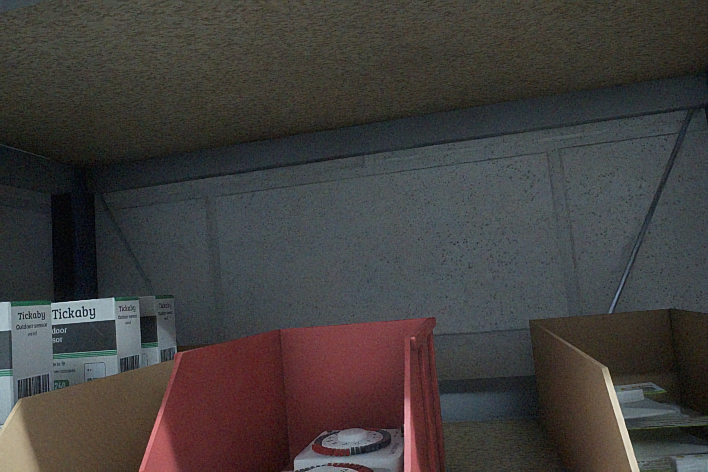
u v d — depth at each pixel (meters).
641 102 0.605
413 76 0.535
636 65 0.555
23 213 0.699
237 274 0.720
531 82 0.579
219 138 0.677
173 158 0.729
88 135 0.619
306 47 0.451
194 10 0.378
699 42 0.509
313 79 0.520
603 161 0.632
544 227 0.640
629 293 0.613
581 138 0.644
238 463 0.404
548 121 0.626
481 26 0.441
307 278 0.699
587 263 0.626
